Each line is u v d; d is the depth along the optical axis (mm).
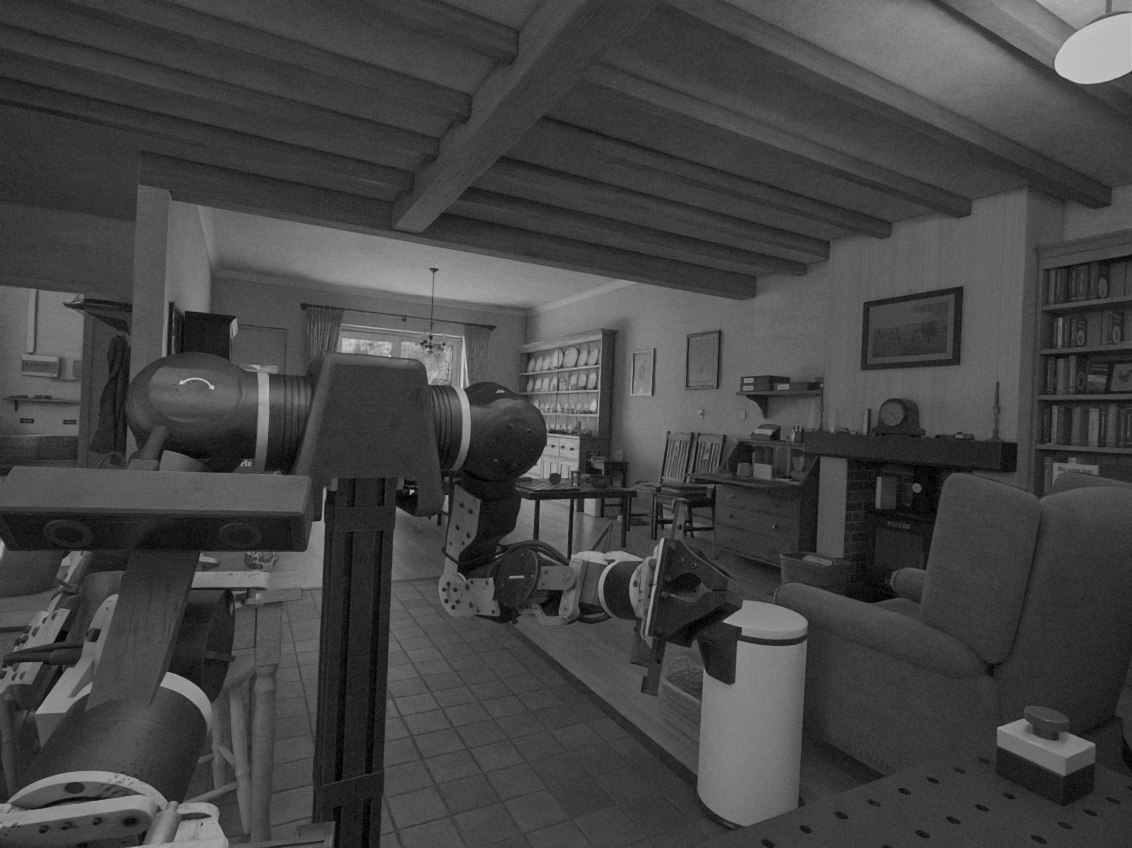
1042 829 608
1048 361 3459
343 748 624
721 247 4770
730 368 6011
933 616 1711
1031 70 2344
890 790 663
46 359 7345
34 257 4563
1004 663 1570
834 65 2295
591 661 2960
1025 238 3400
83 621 343
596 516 7353
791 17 2102
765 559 4860
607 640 3252
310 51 2385
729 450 5979
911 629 1727
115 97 2869
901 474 4378
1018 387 3400
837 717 1906
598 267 4925
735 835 579
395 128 3039
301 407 575
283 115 2798
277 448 568
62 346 7470
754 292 5746
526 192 3852
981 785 680
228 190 3677
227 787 1638
